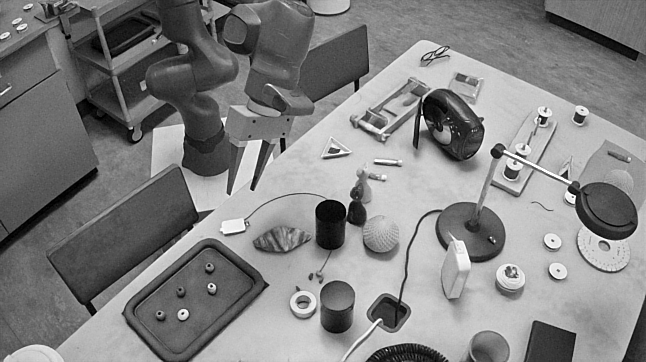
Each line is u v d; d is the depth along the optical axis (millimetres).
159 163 1565
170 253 1162
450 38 3168
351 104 1526
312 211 1247
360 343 1011
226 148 1510
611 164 1352
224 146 1500
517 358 977
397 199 1271
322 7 3306
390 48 3074
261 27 829
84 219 2173
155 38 2339
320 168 1345
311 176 1326
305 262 1146
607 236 821
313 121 2604
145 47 2286
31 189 2004
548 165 1352
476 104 1530
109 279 1217
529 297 1074
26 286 1925
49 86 1856
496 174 1301
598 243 1168
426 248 1169
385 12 3392
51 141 1988
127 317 1021
